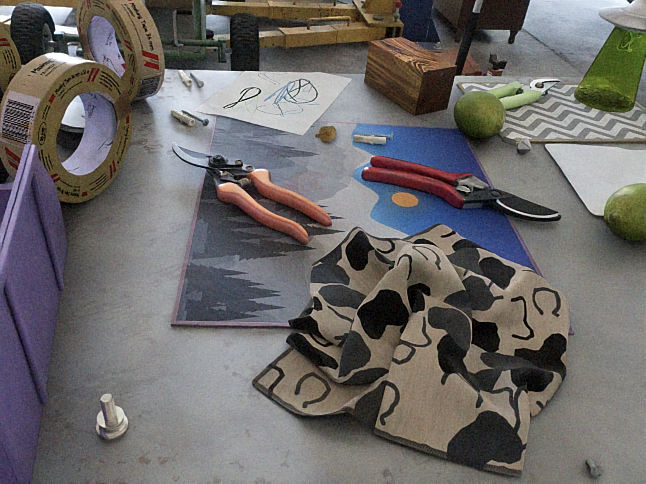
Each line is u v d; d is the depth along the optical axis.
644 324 0.486
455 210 0.597
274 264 0.504
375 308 0.430
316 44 3.303
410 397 0.388
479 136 0.719
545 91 0.859
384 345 0.426
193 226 0.538
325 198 0.594
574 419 0.403
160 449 0.358
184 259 0.499
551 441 0.387
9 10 3.452
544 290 0.482
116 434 0.360
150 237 0.523
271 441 0.369
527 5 3.613
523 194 0.638
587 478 0.368
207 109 0.739
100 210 0.549
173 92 0.772
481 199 0.595
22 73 0.482
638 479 0.371
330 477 0.353
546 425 0.397
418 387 0.390
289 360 0.421
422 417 0.381
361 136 0.696
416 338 0.416
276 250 0.520
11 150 0.482
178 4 3.151
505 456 0.365
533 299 0.475
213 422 0.376
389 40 0.827
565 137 0.753
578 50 3.765
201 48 2.735
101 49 0.731
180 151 0.616
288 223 0.530
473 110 0.703
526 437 0.370
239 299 0.466
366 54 3.401
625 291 0.518
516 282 0.470
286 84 0.825
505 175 0.668
